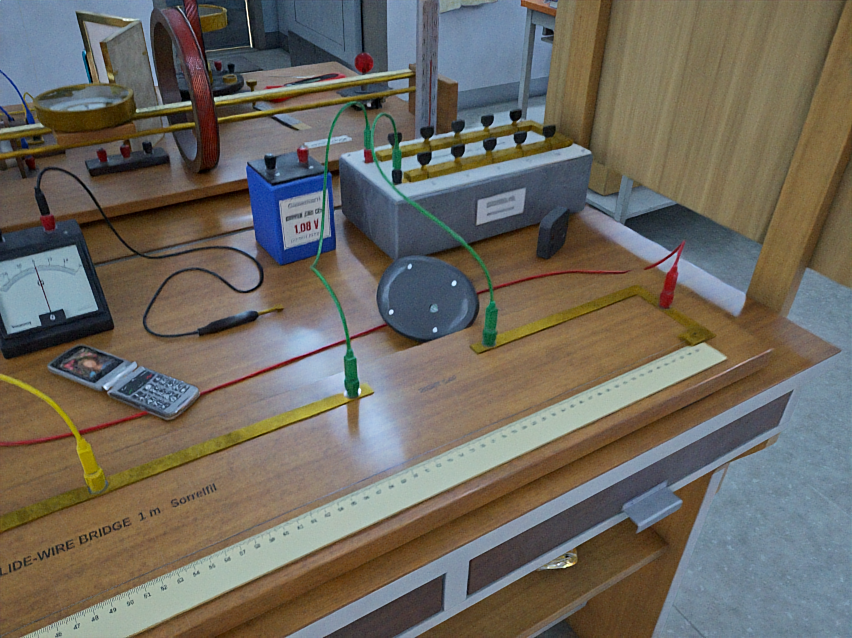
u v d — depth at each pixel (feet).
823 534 4.854
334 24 11.563
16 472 1.772
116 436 1.884
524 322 2.191
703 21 2.444
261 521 1.542
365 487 1.617
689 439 1.995
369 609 1.551
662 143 2.755
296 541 1.491
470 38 11.565
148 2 8.826
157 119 3.635
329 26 11.752
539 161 2.782
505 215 2.784
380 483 1.628
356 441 1.750
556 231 2.671
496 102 12.522
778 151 2.341
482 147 2.895
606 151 3.032
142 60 3.432
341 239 2.817
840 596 4.457
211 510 1.564
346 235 2.846
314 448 1.727
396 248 2.585
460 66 11.739
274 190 2.453
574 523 2.023
